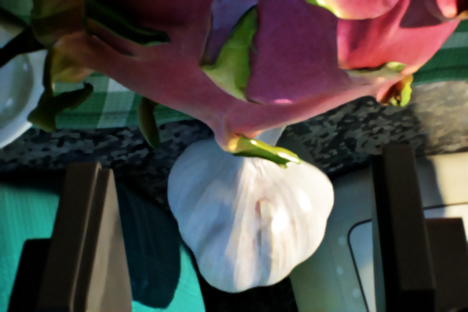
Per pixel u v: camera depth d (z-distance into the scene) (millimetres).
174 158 496
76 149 471
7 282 446
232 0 288
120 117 455
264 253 446
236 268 447
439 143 539
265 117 312
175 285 489
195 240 455
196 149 462
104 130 464
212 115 318
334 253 528
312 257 537
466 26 455
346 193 534
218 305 617
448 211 531
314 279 535
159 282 478
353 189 534
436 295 203
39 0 333
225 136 320
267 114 310
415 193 211
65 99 321
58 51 330
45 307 195
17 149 461
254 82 298
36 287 212
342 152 525
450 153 551
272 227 445
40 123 321
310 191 455
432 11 289
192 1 293
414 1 283
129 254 469
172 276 489
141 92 322
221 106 310
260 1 286
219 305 617
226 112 311
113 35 311
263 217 445
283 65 294
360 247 524
